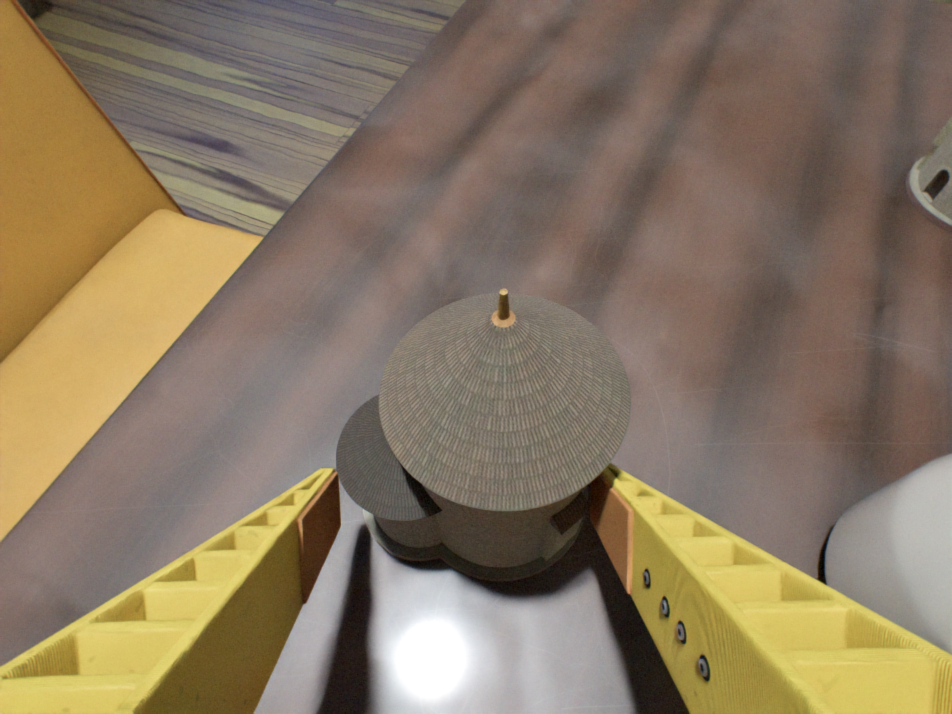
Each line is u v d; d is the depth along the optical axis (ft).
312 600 0.588
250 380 0.729
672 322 0.767
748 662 0.247
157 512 0.640
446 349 0.406
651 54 1.101
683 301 0.785
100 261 2.086
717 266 0.817
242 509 0.640
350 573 0.602
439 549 0.603
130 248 2.115
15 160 1.810
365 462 0.499
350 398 0.713
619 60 1.092
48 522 0.636
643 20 1.165
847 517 0.577
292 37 5.685
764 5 1.186
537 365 0.385
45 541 0.625
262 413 0.704
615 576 0.596
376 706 0.538
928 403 0.697
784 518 0.625
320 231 0.867
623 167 0.932
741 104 1.014
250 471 0.664
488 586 0.593
